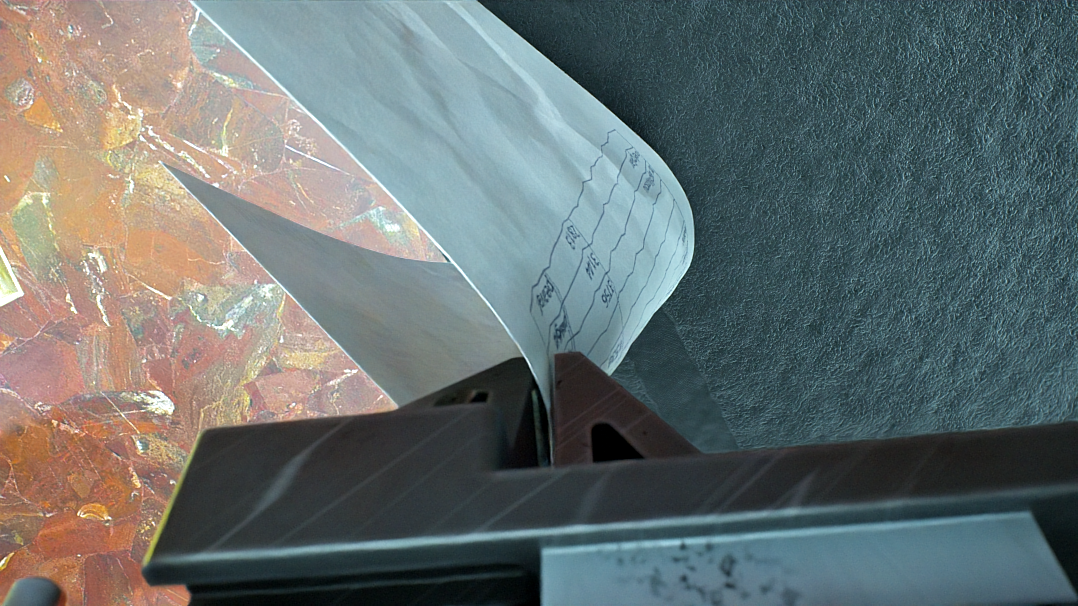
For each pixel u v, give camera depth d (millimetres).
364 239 334
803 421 370
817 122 321
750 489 69
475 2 239
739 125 320
